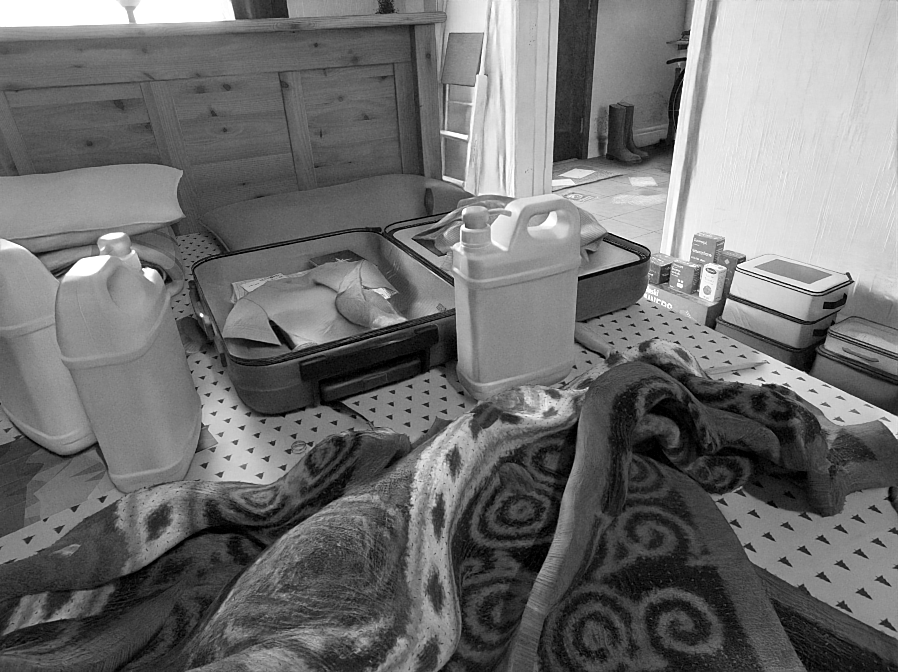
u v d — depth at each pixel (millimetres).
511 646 487
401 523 530
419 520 537
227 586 535
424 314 1115
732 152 1985
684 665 504
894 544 644
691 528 646
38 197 1151
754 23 1814
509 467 654
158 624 524
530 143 2924
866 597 590
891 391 1594
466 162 3284
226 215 1547
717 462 742
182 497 574
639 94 4565
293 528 553
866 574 612
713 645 523
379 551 506
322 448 614
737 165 1983
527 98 2816
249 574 514
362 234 1306
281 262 1256
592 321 1123
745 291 1840
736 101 1925
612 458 639
